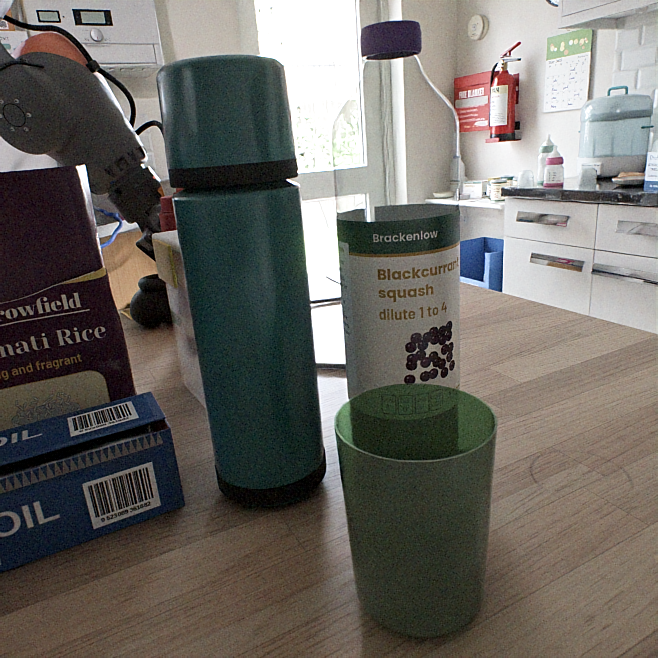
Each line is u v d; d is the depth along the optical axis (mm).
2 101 633
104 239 2096
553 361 511
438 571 277
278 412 312
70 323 376
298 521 322
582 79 2325
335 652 237
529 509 316
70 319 375
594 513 308
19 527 298
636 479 334
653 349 519
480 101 2799
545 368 497
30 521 300
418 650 235
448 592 263
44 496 300
